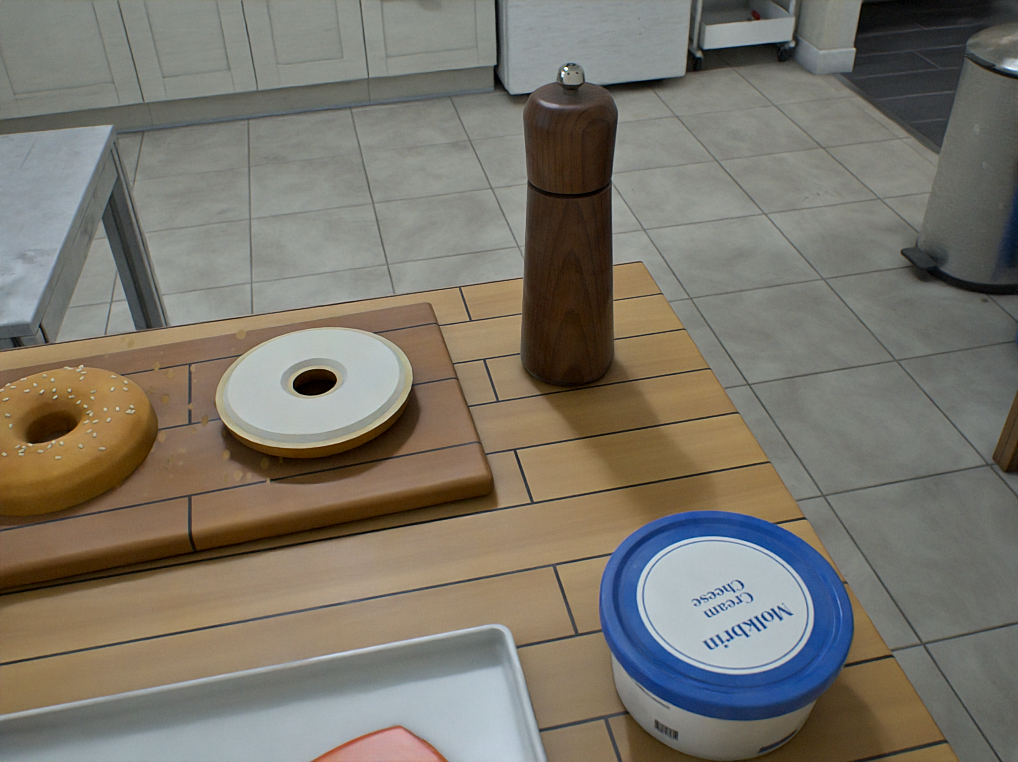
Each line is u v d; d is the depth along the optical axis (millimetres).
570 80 475
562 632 432
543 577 457
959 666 1457
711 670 359
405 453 507
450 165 2855
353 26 3013
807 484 1773
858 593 1573
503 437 536
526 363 574
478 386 572
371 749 381
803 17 3359
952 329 2137
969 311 2190
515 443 532
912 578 1593
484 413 552
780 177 2733
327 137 3039
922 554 1633
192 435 523
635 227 2534
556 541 474
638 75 3205
